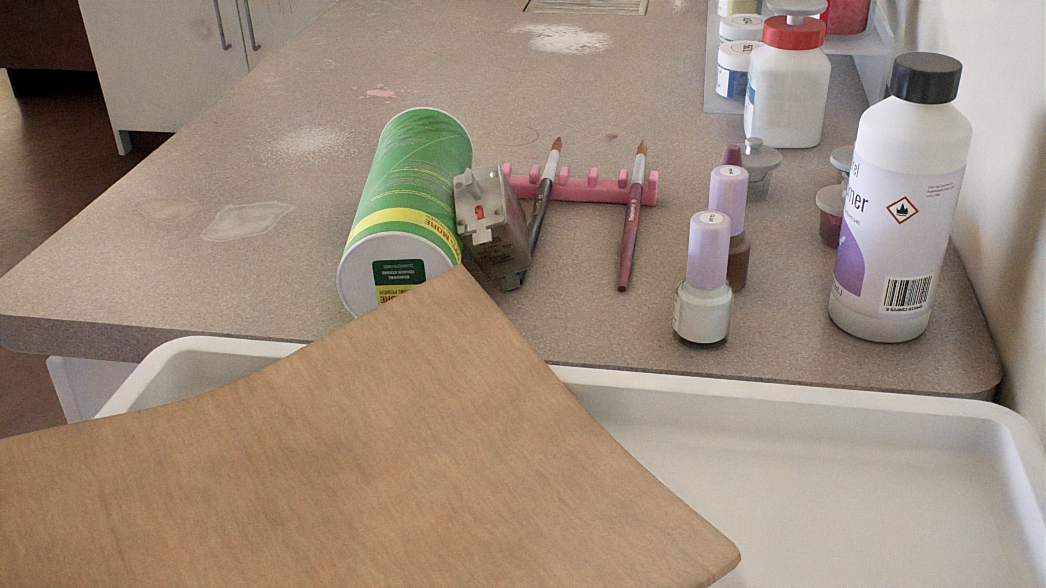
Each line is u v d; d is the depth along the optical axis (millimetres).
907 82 454
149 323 554
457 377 434
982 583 361
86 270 608
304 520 387
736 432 431
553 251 612
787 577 366
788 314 544
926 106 457
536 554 365
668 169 712
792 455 424
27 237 2261
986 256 544
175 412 423
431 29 1026
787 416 421
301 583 363
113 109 2565
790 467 418
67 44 2946
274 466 408
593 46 962
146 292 583
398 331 453
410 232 505
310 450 415
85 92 3106
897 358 506
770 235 623
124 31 2435
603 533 367
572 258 604
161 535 373
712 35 970
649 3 1089
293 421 425
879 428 416
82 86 3156
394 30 1027
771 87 712
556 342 527
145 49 2452
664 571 345
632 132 773
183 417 422
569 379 433
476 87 871
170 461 402
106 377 607
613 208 661
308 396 434
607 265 596
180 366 465
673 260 599
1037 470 375
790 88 710
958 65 453
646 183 665
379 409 427
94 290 587
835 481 409
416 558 371
